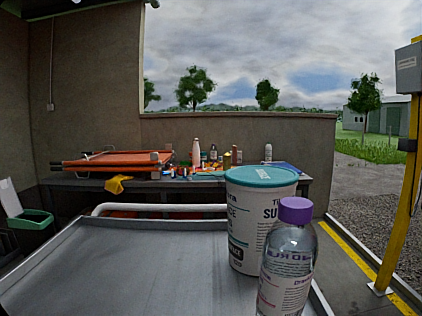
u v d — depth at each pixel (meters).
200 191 1.526
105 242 0.438
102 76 2.028
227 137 2.167
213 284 0.327
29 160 2.088
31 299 0.240
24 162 2.001
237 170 0.387
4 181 1.281
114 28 1.935
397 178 5.282
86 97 2.062
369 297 1.066
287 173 0.360
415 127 0.908
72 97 2.056
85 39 1.942
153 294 0.297
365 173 6.059
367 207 3.575
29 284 0.267
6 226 1.666
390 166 6.848
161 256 0.404
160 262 0.384
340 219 3.223
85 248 0.404
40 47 1.929
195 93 37.508
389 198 3.875
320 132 2.170
